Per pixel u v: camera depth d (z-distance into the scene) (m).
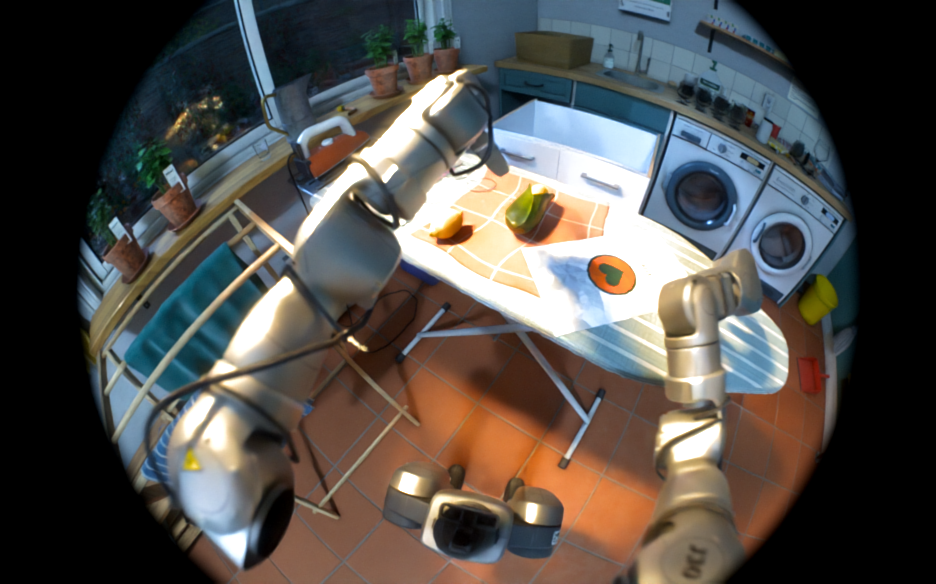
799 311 1.301
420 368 1.334
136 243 0.464
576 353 0.420
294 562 0.749
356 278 0.194
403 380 1.298
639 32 1.149
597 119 1.125
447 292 1.589
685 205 1.551
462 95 0.205
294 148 0.664
